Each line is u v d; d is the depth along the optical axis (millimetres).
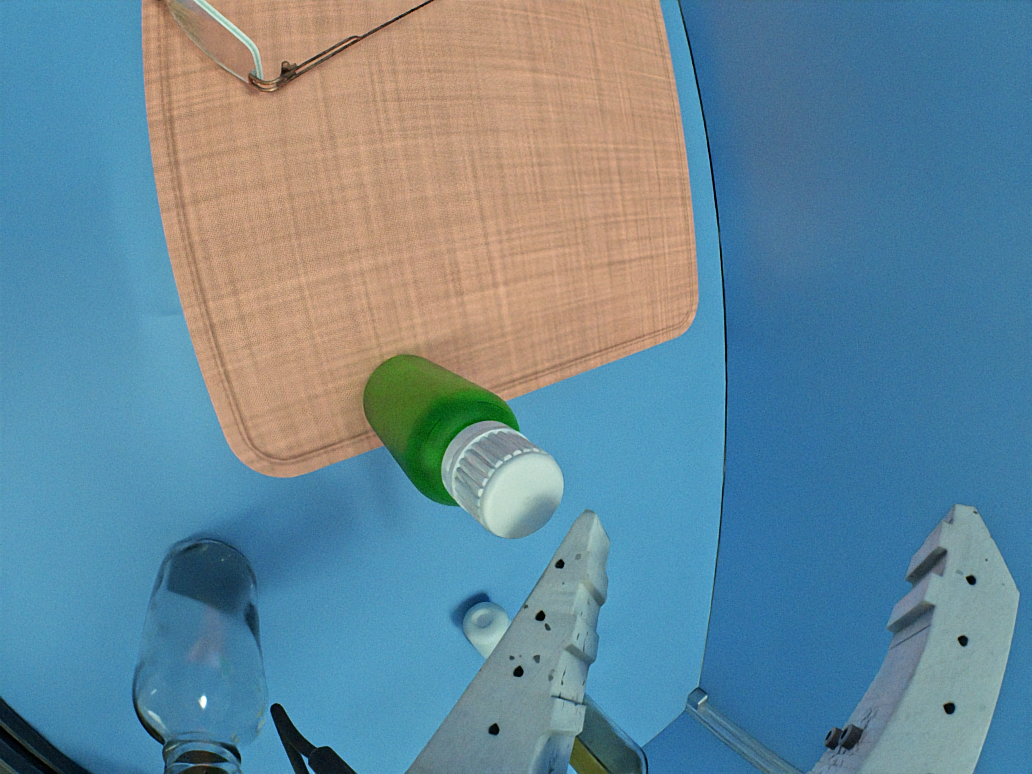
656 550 280
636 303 211
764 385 252
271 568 148
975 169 108
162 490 121
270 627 151
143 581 120
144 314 109
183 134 99
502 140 156
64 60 70
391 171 138
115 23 76
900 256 154
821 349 209
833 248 184
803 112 167
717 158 222
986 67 84
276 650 154
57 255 88
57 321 92
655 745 392
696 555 314
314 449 145
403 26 124
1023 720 105
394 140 135
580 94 168
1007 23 66
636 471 246
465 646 209
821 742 264
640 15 174
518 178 163
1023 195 93
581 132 173
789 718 297
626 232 198
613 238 195
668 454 259
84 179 87
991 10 69
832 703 250
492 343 174
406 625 186
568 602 67
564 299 188
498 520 85
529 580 221
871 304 175
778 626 291
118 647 115
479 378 174
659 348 233
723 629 355
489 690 59
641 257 207
